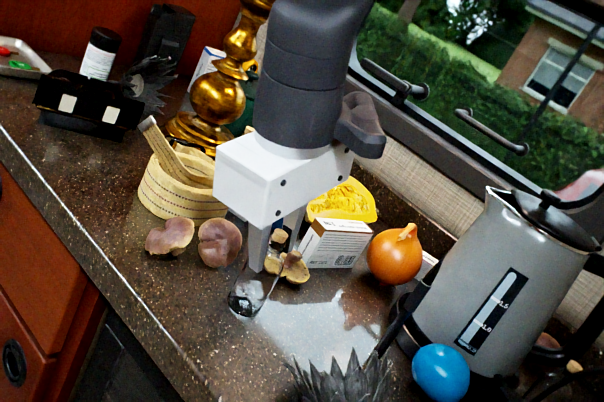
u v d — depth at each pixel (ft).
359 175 3.493
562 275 2.067
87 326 2.300
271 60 1.468
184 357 1.724
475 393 2.187
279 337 2.005
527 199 2.202
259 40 4.003
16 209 2.450
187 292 1.982
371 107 1.671
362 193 3.133
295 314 2.170
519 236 2.066
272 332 2.011
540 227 2.030
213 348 1.803
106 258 1.946
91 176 2.337
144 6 3.534
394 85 3.394
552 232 2.016
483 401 2.214
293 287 2.326
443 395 1.989
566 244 2.019
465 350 2.173
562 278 2.074
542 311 2.123
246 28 2.699
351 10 1.383
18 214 2.441
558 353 2.352
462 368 2.007
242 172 1.555
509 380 2.300
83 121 2.581
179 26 3.453
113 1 3.371
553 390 1.675
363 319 2.365
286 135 1.537
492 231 2.144
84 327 2.301
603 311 2.240
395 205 3.355
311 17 1.375
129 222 2.182
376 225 3.312
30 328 2.434
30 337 2.461
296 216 1.895
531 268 2.056
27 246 2.410
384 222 3.411
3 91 2.609
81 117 2.594
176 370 1.744
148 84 3.234
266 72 1.503
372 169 3.510
